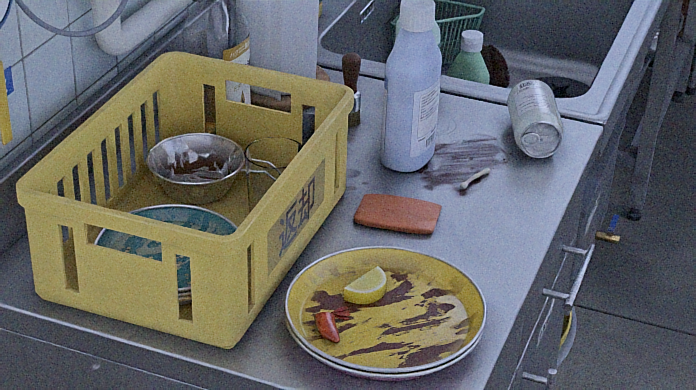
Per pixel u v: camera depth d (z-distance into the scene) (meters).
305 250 1.508
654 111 2.953
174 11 1.687
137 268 1.326
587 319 2.788
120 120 1.512
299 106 1.571
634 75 2.009
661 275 2.934
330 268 1.447
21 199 1.328
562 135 1.684
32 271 1.457
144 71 1.556
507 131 1.761
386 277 1.448
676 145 3.437
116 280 1.346
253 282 1.354
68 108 1.583
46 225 1.342
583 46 2.322
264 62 1.766
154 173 1.535
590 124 1.785
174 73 1.611
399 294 1.422
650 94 2.935
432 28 1.576
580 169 1.682
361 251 1.463
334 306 1.400
